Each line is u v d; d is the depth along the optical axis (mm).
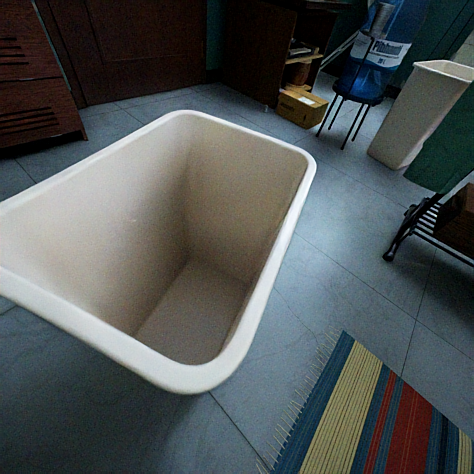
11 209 247
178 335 634
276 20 1445
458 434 593
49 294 195
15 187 890
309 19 1811
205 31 1641
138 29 1332
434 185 711
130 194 402
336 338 696
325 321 726
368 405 596
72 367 558
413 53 2182
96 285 408
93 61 1260
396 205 1190
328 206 1100
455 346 741
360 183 1274
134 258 485
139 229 464
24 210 258
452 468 549
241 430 529
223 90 1867
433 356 708
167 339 623
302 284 801
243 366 611
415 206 1117
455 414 621
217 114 1564
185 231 676
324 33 1791
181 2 1424
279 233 280
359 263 900
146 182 431
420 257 972
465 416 622
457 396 649
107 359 577
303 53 1692
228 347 189
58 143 1096
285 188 473
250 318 206
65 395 526
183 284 733
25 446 473
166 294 703
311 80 2018
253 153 455
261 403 566
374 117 1986
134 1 1252
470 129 606
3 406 505
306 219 1018
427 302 831
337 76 2654
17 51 814
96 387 541
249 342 193
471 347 748
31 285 197
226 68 1859
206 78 1868
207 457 495
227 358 183
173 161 487
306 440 534
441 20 1992
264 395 577
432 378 668
